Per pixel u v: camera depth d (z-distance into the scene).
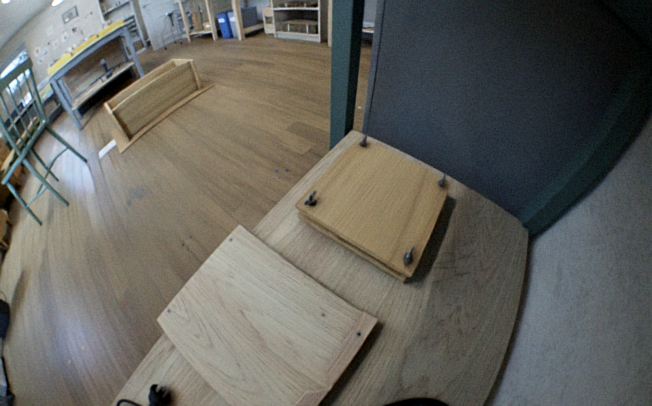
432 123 0.463
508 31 0.215
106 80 1.221
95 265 0.509
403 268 0.280
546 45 0.181
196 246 0.588
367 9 1.534
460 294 0.296
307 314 0.274
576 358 0.109
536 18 0.160
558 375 0.121
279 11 1.641
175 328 0.246
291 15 1.786
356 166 0.381
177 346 0.231
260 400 0.204
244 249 0.325
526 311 0.278
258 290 0.290
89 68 1.152
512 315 0.265
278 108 0.984
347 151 0.402
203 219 0.640
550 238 0.305
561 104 0.227
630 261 0.083
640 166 0.082
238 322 0.263
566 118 0.234
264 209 0.665
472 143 0.429
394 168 0.380
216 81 1.233
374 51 0.414
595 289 0.135
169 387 0.200
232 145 0.835
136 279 0.509
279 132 0.876
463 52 0.303
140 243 0.579
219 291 0.286
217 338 0.247
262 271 0.306
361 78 1.194
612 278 0.109
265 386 0.216
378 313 0.286
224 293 0.285
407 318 0.280
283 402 0.205
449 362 0.238
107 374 0.310
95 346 0.349
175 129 0.931
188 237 0.603
